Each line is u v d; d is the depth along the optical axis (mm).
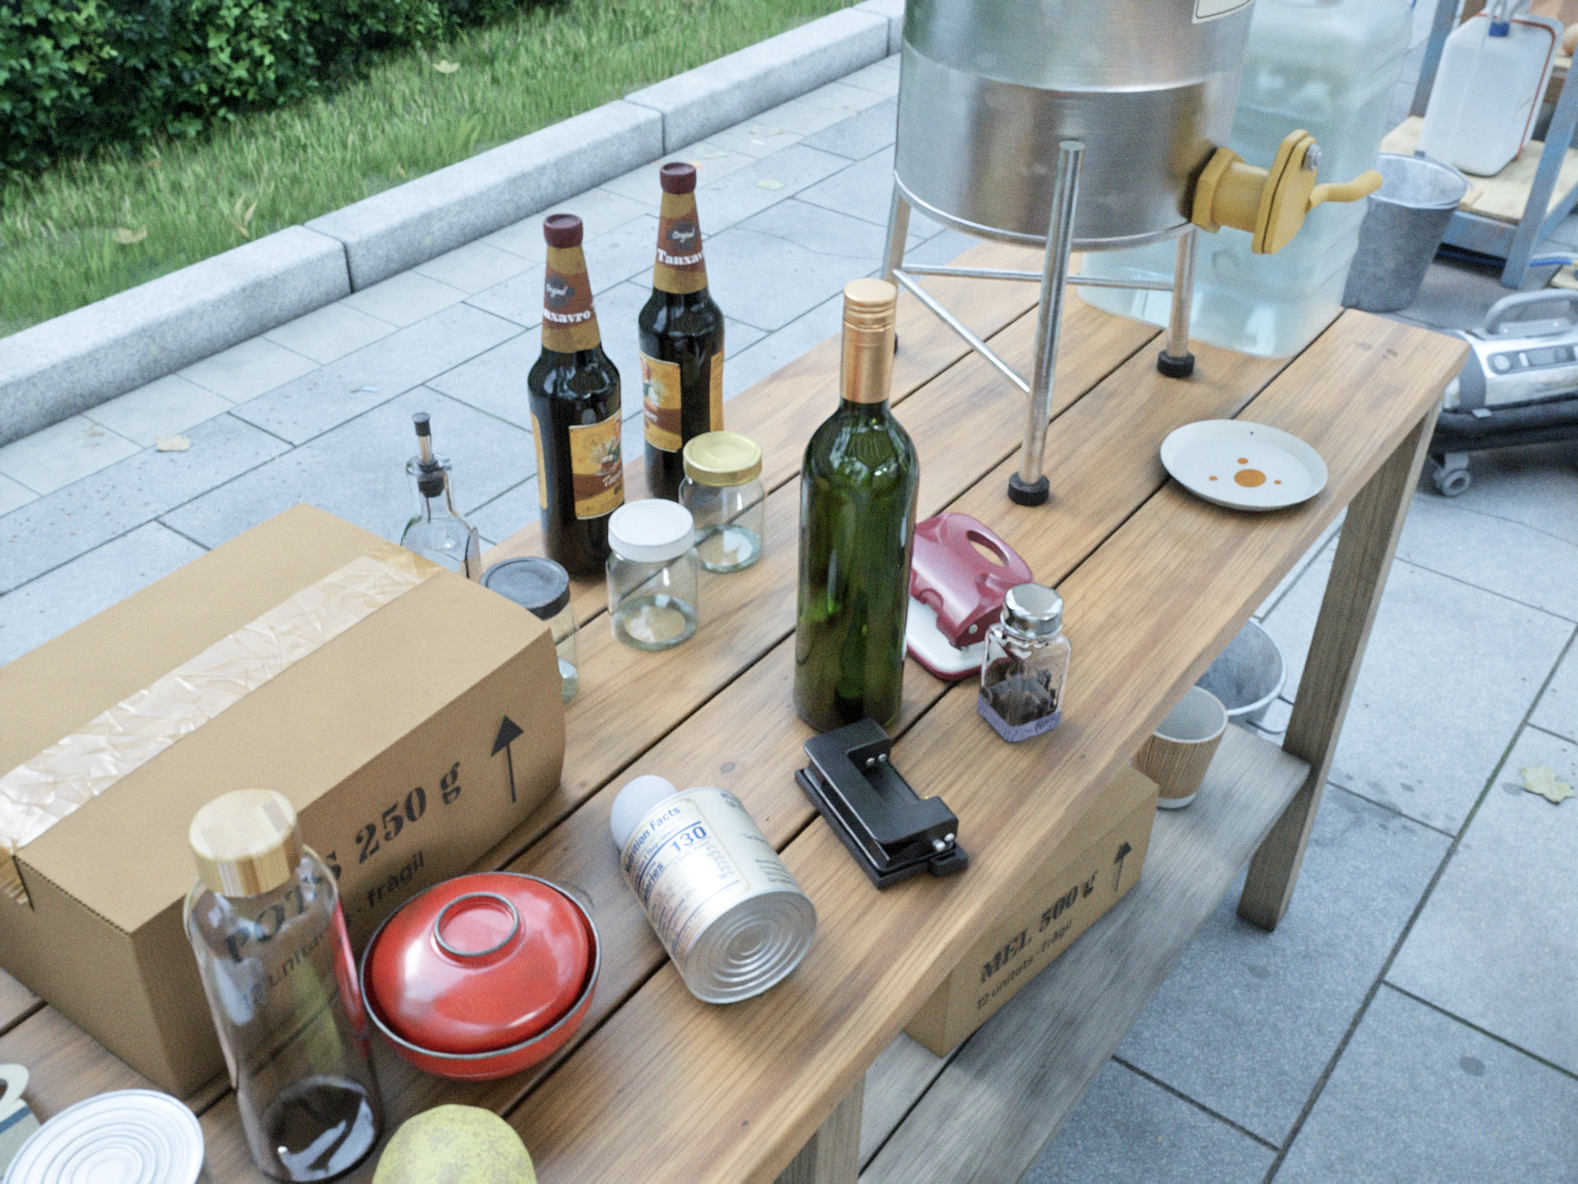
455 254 3541
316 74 4094
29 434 2877
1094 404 1430
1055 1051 1488
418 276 3446
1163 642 1149
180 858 779
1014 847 979
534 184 3696
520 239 3614
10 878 799
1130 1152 1724
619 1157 799
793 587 1195
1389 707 2337
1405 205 3194
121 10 3571
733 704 1084
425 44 4354
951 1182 1375
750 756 1041
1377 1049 1841
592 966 841
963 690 1100
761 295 3411
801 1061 848
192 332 3078
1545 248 3676
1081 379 1467
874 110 4349
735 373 3126
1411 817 2152
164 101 3792
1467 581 2601
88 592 2504
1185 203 1216
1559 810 2169
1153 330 1550
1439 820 2148
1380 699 2351
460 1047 786
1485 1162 1725
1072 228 1178
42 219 3394
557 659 955
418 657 907
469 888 844
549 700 962
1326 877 2058
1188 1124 1754
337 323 3259
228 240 3292
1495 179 3625
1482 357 2701
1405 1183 1702
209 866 663
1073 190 1158
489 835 961
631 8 4670
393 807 868
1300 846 1899
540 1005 795
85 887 764
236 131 3762
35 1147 698
